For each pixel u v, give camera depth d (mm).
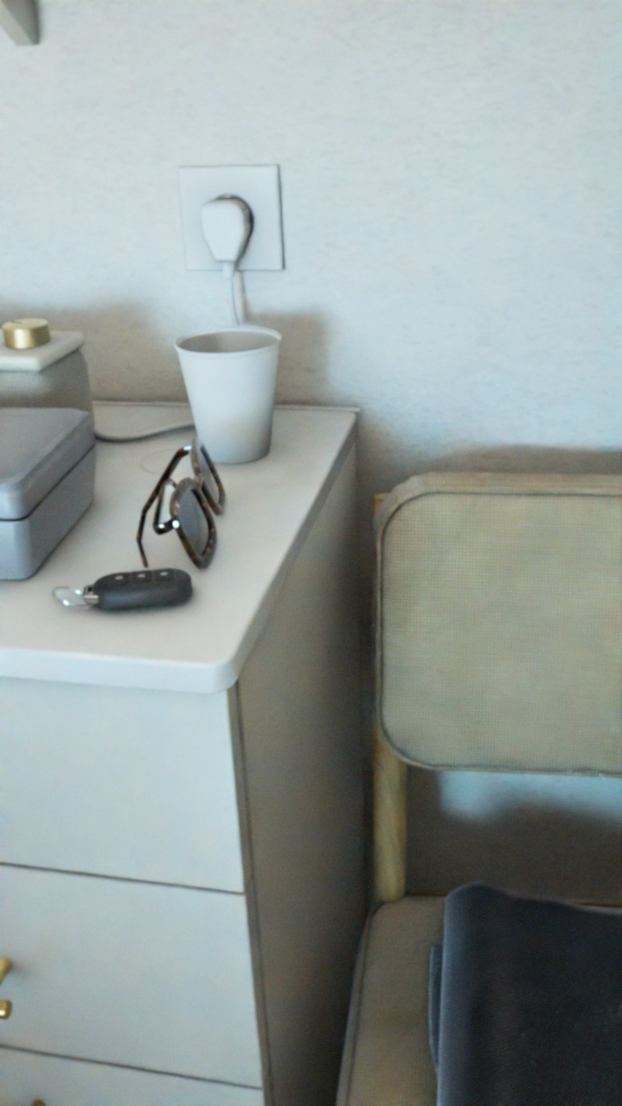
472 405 930
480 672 855
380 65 828
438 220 869
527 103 818
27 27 850
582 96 808
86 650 593
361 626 1047
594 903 953
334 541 881
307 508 755
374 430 958
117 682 591
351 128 852
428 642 857
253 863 675
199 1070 743
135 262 937
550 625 837
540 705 854
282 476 809
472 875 1151
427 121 838
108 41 861
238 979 695
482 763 880
